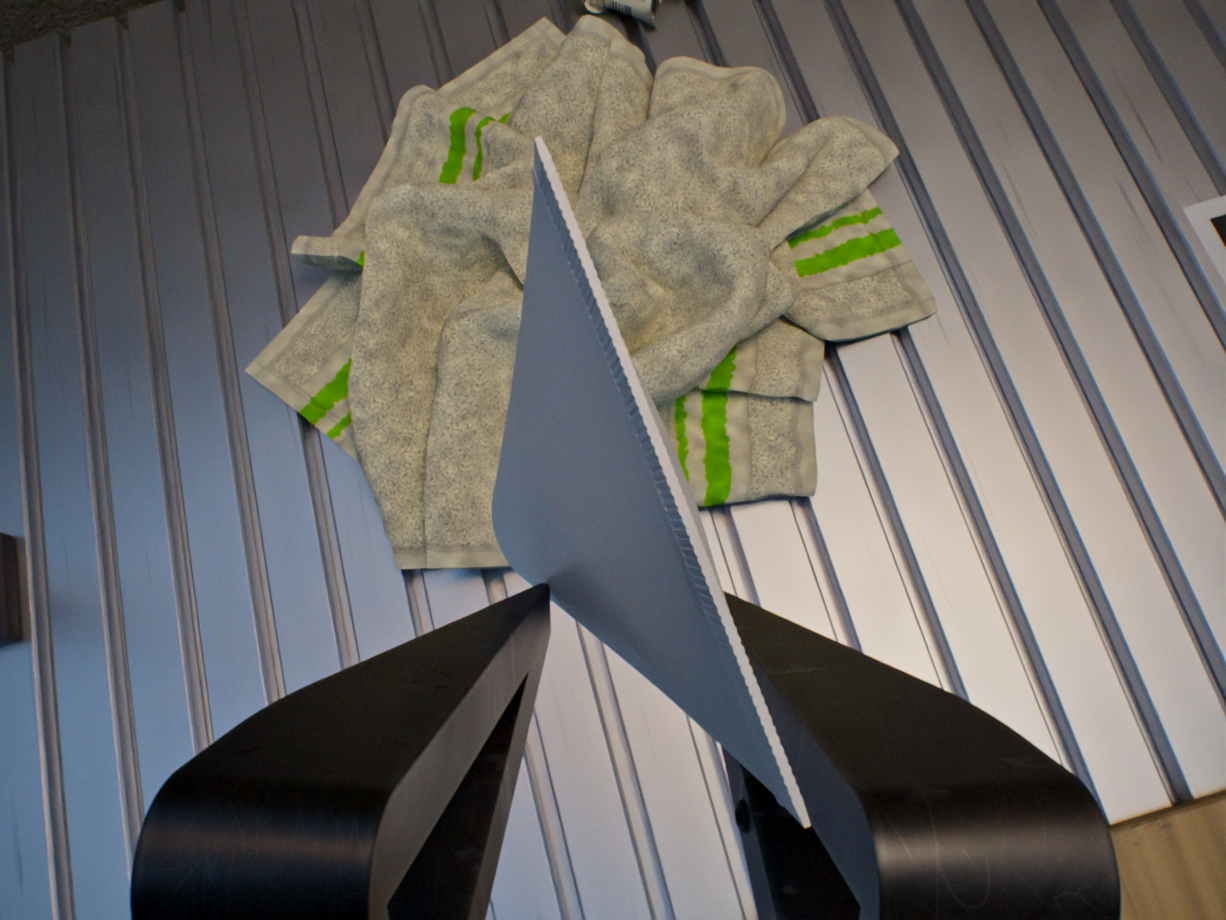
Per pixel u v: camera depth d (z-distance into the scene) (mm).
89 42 566
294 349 483
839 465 444
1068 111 491
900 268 467
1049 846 67
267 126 534
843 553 431
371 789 71
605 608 105
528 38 531
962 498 446
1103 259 473
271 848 67
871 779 73
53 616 455
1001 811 69
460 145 493
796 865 104
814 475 430
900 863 67
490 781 113
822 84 509
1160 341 448
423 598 454
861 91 506
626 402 77
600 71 488
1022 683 407
